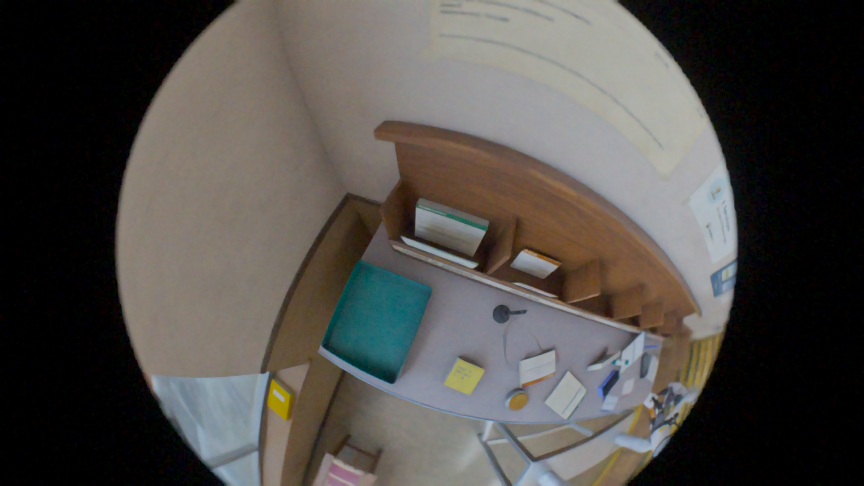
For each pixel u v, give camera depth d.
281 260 0.422
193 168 0.097
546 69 0.114
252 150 0.221
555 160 0.234
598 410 0.277
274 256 0.391
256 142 0.221
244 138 0.187
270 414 0.436
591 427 0.661
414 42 0.141
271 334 0.406
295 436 0.480
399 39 0.138
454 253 0.559
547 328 0.475
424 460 0.791
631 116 0.081
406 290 0.539
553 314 0.494
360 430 0.927
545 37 0.072
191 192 0.110
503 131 0.239
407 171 0.406
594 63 0.062
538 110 0.177
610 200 0.220
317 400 0.772
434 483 0.620
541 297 0.452
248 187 0.251
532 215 0.362
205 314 0.167
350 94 0.253
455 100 0.221
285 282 0.456
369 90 0.239
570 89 0.119
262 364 0.353
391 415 1.023
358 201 0.652
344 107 0.286
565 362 0.415
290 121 0.277
